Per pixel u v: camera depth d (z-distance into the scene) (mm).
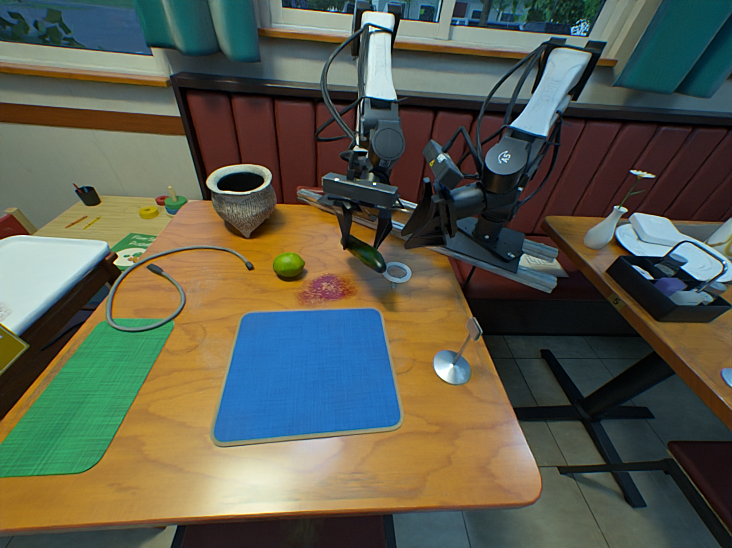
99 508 337
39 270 634
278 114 1054
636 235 866
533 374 1349
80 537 846
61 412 407
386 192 445
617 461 1061
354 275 666
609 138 1165
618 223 941
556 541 916
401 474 382
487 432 430
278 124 1074
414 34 1026
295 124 1074
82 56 1057
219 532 542
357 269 682
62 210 1386
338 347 516
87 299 666
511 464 401
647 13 980
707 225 974
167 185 1320
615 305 691
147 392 437
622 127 1155
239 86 981
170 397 434
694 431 1210
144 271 625
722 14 856
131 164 1249
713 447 726
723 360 564
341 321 560
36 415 402
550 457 1092
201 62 1015
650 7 970
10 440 379
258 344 508
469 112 1089
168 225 757
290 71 1043
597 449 1127
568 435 1157
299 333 532
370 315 576
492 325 1352
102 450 377
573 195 1308
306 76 1055
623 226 890
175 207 1193
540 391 1288
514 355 1419
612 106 1137
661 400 1302
